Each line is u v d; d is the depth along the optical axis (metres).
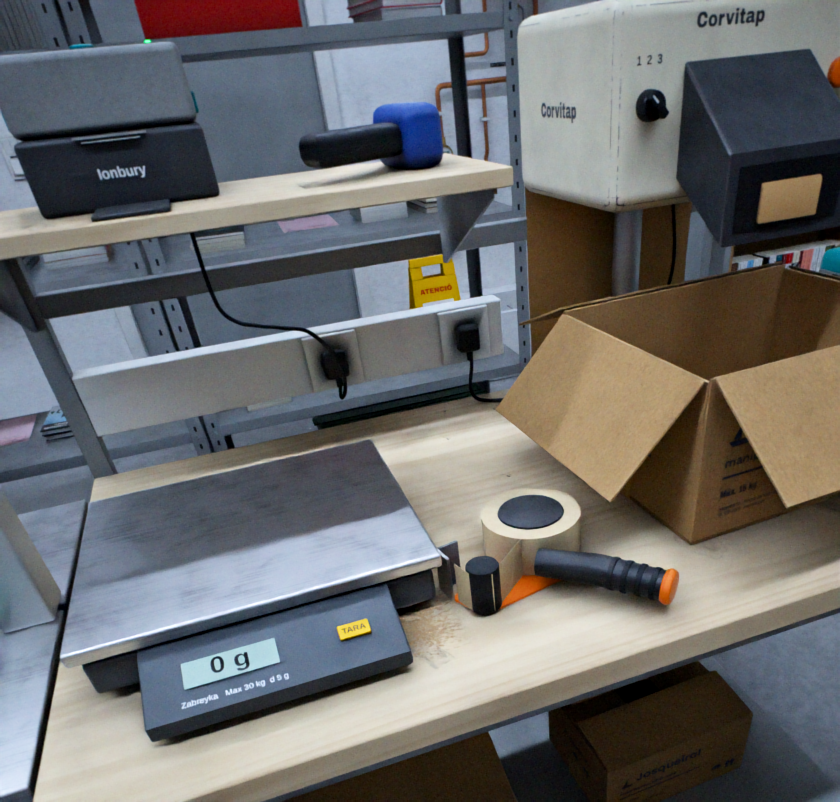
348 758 0.603
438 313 1.106
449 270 3.144
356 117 3.070
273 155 3.043
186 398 1.049
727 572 0.747
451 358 1.150
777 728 1.356
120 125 0.731
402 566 0.686
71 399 0.996
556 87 0.850
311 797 1.023
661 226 1.157
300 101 2.970
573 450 0.781
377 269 3.450
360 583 0.679
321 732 0.610
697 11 0.729
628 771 1.148
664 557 0.778
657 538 0.810
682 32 0.735
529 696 0.641
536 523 0.752
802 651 1.774
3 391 3.186
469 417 1.134
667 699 1.225
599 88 0.766
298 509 0.790
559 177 0.904
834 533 0.789
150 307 1.636
